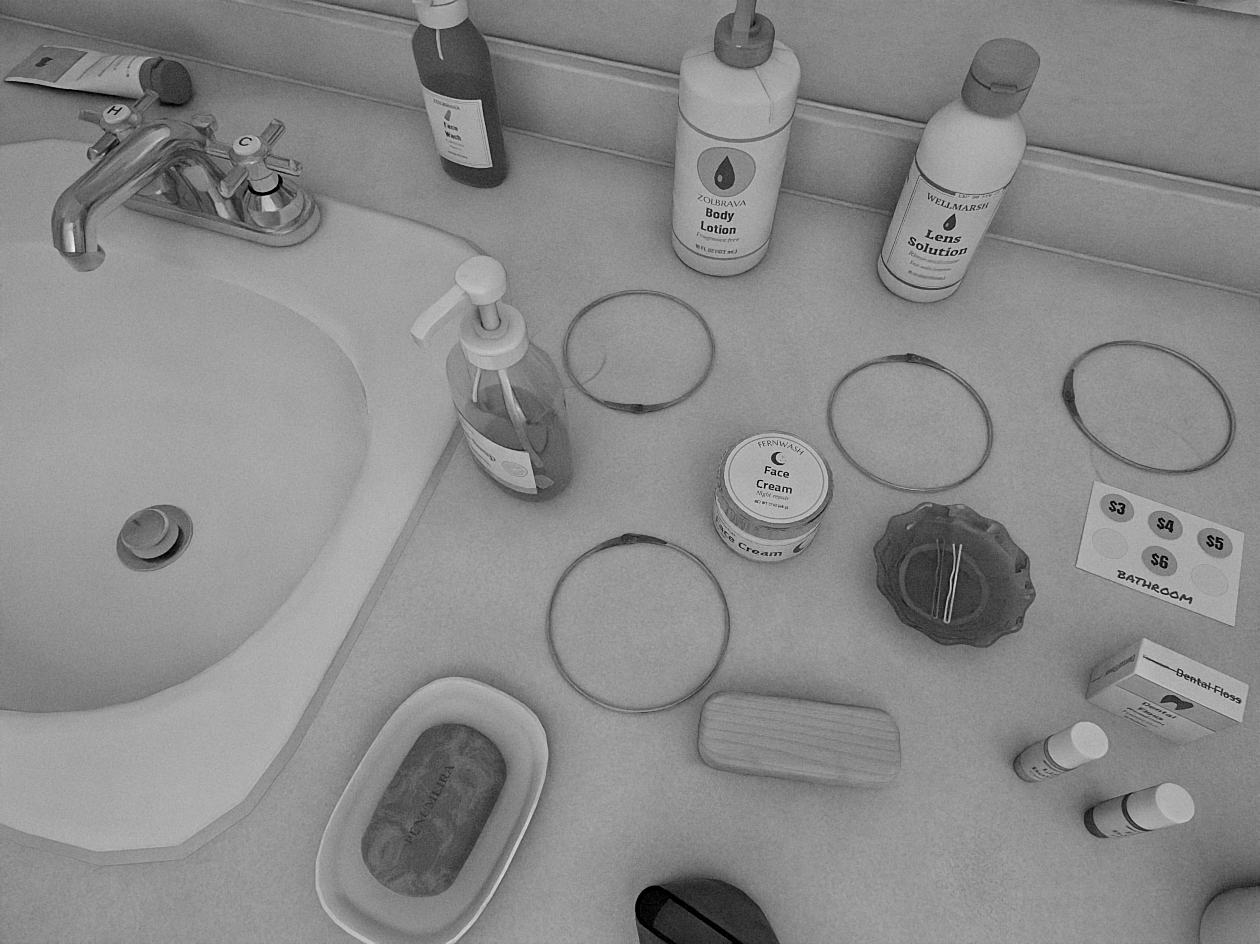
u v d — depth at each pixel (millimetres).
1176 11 459
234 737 419
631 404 526
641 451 512
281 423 676
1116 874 391
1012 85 435
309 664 439
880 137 562
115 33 722
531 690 439
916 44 520
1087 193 546
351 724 431
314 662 440
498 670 444
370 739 427
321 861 382
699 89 467
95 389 694
